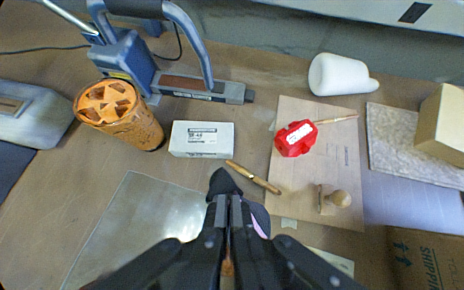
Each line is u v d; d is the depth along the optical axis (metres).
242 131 0.412
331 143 0.410
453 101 0.399
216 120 0.417
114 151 0.373
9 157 0.322
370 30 0.422
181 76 0.415
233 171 0.375
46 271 0.294
